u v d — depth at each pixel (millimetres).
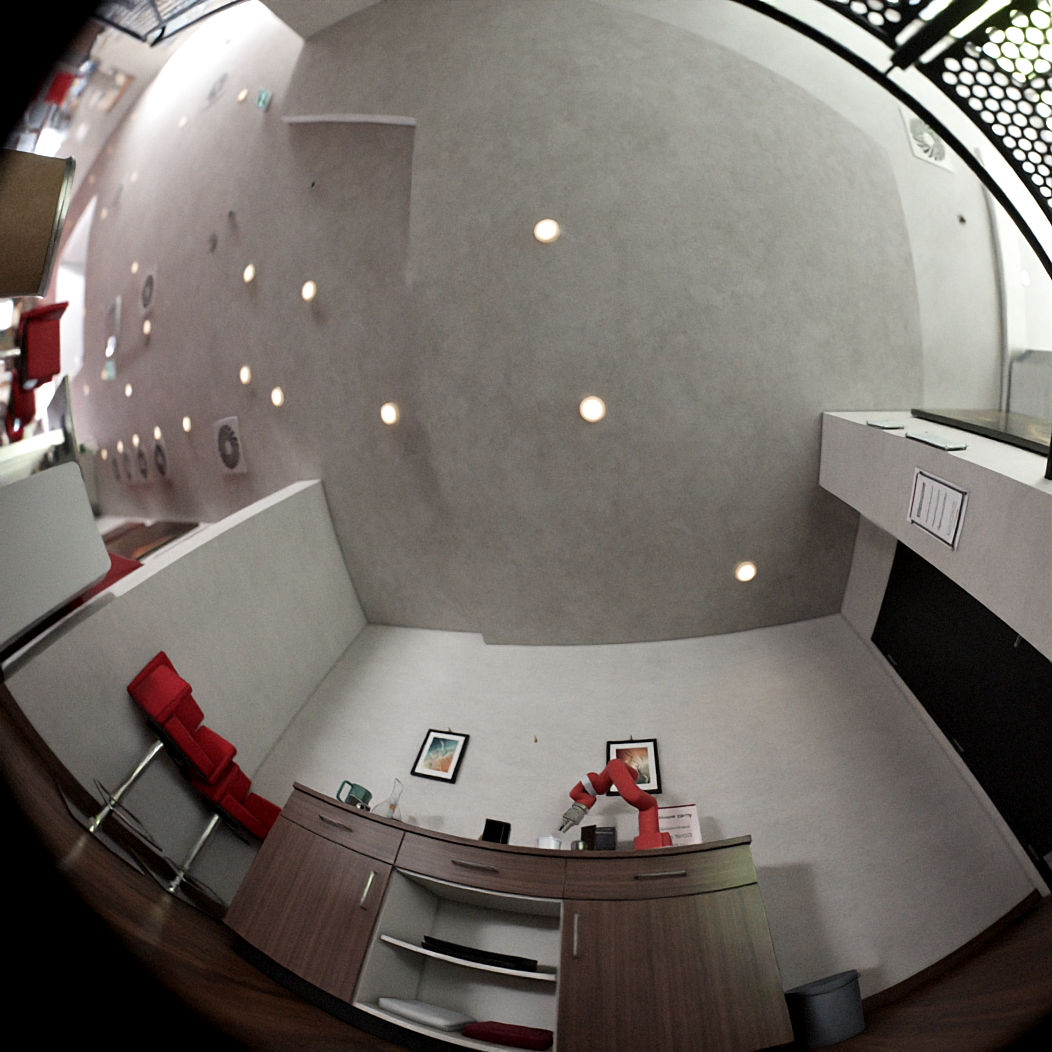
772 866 938
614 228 1911
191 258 1719
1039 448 1015
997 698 959
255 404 2200
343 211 1862
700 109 1677
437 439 2207
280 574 1819
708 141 1749
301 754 1308
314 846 599
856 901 638
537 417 2192
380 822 821
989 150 1611
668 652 2513
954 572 1104
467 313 2014
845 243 1925
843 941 478
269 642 1569
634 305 2038
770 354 2123
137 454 2206
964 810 809
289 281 1963
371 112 1527
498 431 2206
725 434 2246
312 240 1895
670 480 2313
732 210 1884
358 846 683
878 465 1667
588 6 1358
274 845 510
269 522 1785
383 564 2592
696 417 2215
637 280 1999
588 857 827
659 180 1830
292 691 1635
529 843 1141
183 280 1768
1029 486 746
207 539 1250
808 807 1196
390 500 2452
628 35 1471
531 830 1215
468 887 665
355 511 2470
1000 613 827
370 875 569
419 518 2492
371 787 1269
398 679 2156
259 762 1096
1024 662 862
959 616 1351
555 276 1979
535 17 1374
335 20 1046
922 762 1198
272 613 1665
